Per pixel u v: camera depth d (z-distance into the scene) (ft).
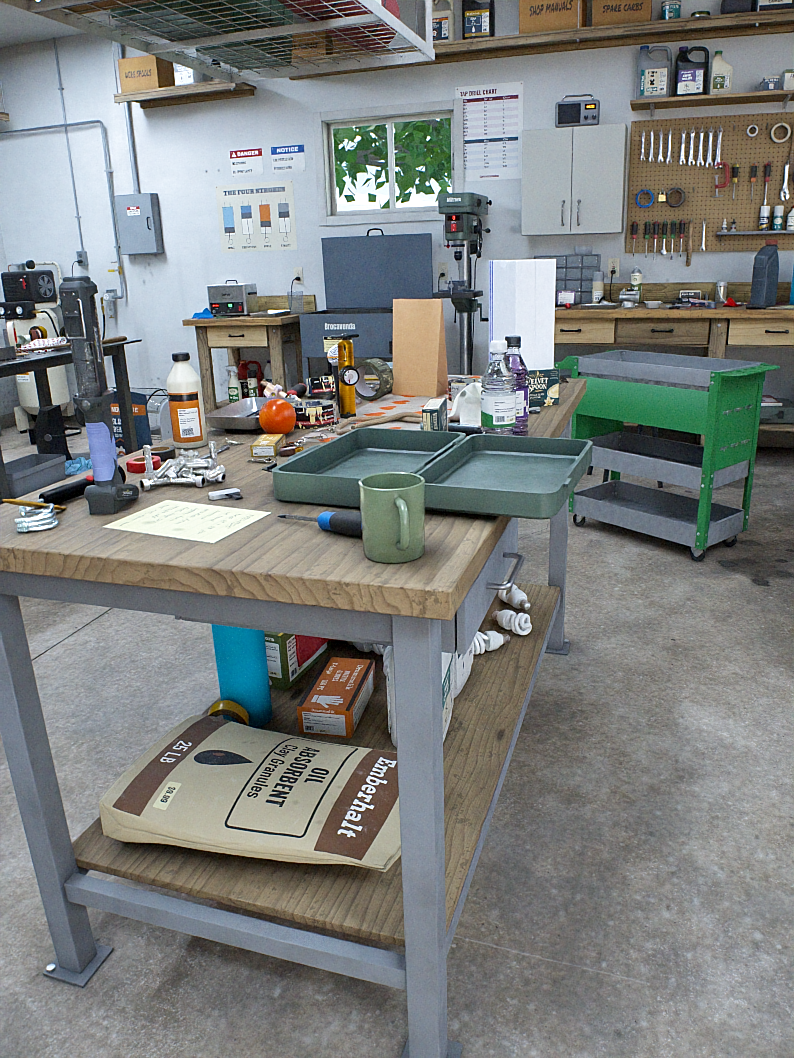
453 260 17.250
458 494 3.655
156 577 3.323
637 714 7.156
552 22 14.510
